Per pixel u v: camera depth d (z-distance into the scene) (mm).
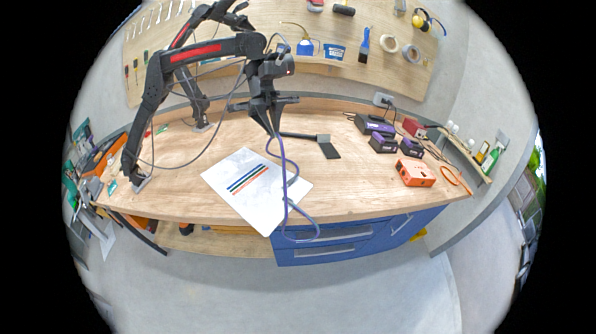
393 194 396
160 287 647
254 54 230
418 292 830
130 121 547
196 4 189
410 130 747
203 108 494
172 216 287
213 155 449
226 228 878
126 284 448
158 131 586
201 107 491
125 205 252
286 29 448
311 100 765
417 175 407
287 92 733
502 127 287
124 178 323
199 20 215
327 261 943
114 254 561
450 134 805
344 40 501
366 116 656
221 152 463
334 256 858
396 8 274
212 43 179
